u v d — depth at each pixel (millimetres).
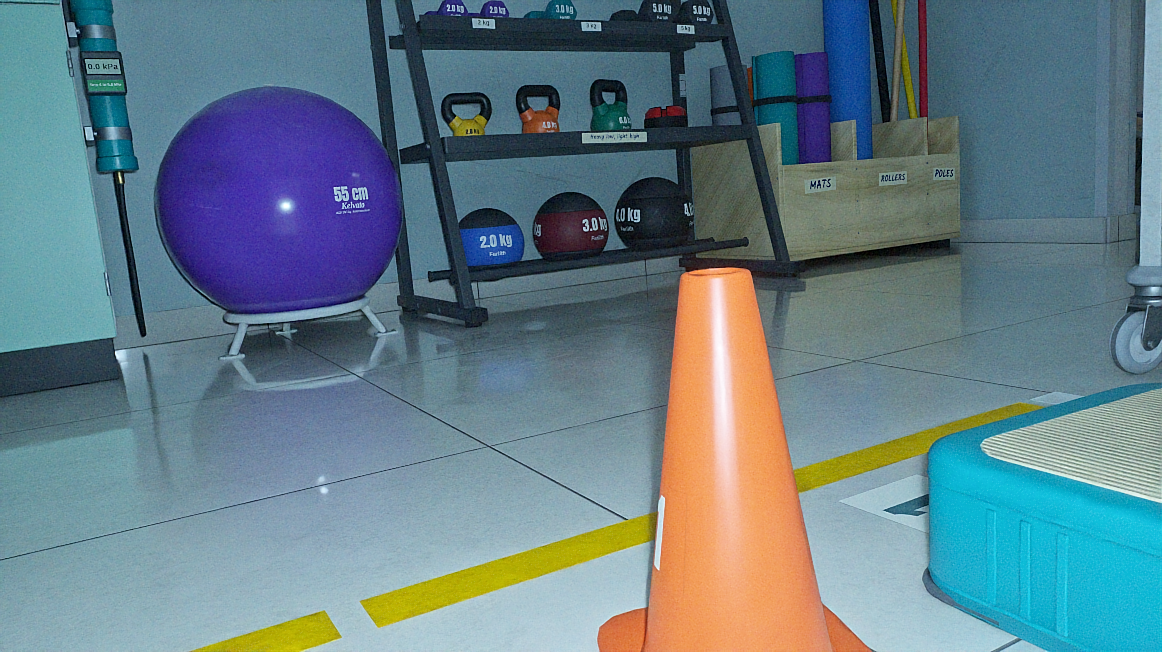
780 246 2426
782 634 443
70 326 1543
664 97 2775
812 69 2582
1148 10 1000
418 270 2419
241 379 1527
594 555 656
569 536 699
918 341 1368
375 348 1751
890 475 778
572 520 733
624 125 2399
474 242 2124
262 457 1009
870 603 550
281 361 1686
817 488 760
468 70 2434
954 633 507
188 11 2067
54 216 1514
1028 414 599
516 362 1472
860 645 494
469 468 901
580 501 777
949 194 2867
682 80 2718
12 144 1473
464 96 2163
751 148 2463
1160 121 1007
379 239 1824
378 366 1543
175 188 1688
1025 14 2732
